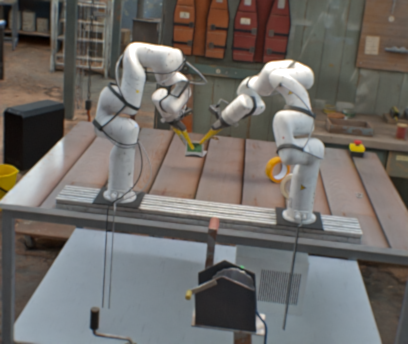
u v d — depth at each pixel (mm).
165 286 3505
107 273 3583
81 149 3435
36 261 4150
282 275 3285
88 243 3901
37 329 3034
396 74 4681
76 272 3563
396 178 4895
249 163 3460
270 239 2647
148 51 2635
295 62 2801
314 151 2573
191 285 3540
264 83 2828
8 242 2761
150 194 2931
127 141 2621
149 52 2632
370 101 4752
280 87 2644
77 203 2686
